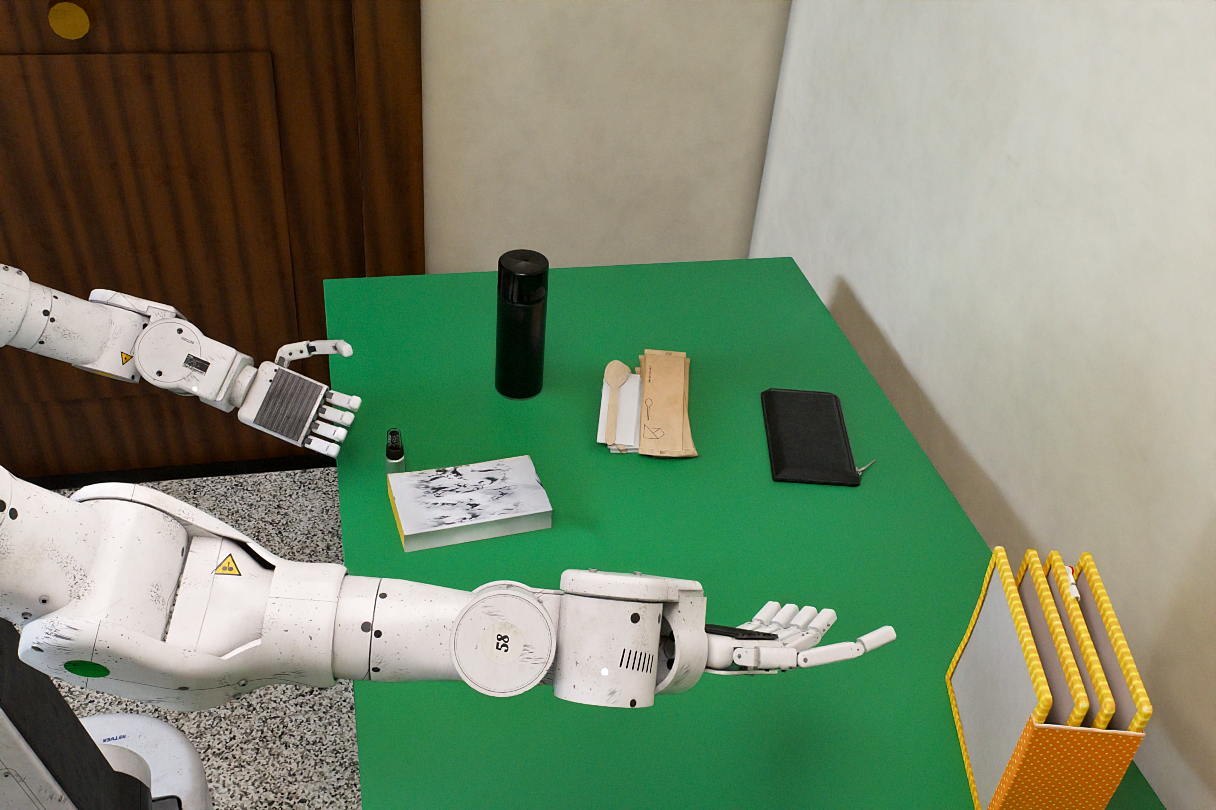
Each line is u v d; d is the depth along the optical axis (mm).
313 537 2381
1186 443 1229
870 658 1282
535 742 1163
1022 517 1536
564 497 1453
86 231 2154
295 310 2348
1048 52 1409
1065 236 1403
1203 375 1198
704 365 1702
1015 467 1543
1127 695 1029
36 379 2315
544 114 2169
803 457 1528
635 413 1567
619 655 866
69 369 2317
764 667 933
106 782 1300
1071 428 1419
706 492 1480
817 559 1399
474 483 1418
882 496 1499
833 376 1704
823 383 1688
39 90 1988
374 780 1115
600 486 1474
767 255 2351
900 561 1406
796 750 1178
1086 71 1343
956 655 1238
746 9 2131
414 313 1754
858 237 1946
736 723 1199
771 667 934
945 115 1650
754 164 2328
